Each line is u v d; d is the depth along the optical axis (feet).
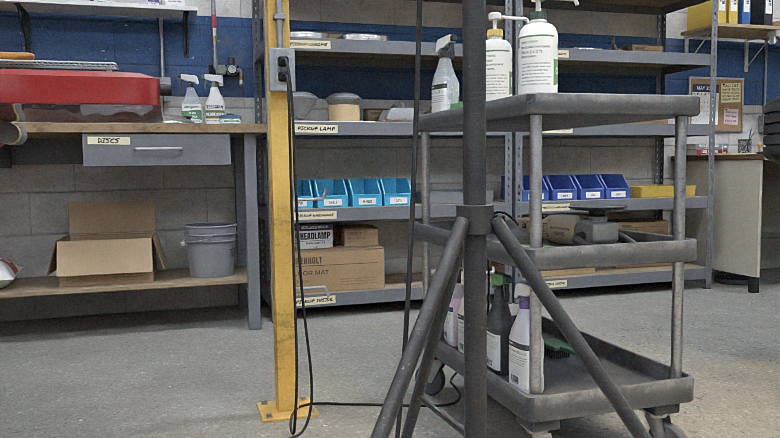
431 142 12.919
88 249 9.851
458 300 6.947
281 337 6.673
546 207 11.954
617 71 13.833
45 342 9.670
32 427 6.487
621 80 14.004
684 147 5.282
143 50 11.352
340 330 10.149
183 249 11.763
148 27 11.348
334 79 12.303
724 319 10.531
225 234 10.438
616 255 5.091
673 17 14.253
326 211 10.835
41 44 10.911
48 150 10.752
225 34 11.708
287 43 6.488
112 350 9.198
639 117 5.344
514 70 11.634
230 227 10.533
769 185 15.080
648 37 14.115
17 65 10.622
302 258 10.923
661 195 12.797
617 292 12.826
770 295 12.352
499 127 6.548
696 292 12.725
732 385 7.434
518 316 5.563
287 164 6.570
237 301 12.091
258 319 10.263
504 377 5.962
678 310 5.383
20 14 10.796
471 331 3.233
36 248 11.102
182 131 9.650
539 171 4.940
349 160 12.489
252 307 10.225
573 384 5.749
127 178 11.423
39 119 5.460
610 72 13.788
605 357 6.484
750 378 7.665
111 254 9.914
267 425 6.460
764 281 13.786
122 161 9.476
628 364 6.162
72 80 4.042
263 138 11.906
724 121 14.751
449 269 3.066
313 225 11.200
